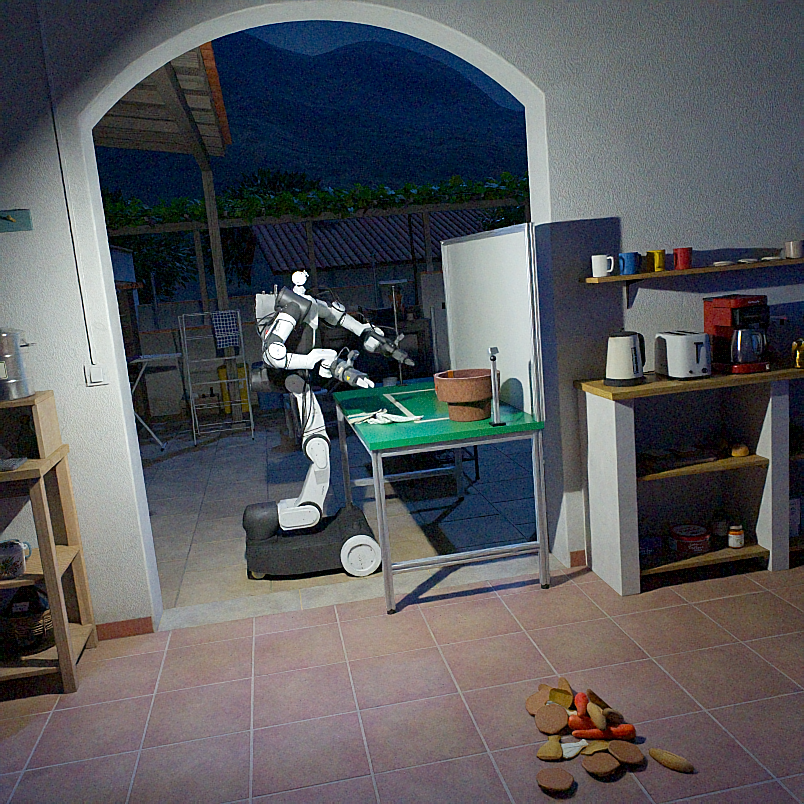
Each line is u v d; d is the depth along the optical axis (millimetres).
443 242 4699
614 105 3455
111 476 3316
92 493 3313
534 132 3541
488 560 3952
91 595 3380
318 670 3000
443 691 2777
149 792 2361
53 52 3025
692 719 2489
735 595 3329
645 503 3791
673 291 3644
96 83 3069
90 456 3287
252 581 3946
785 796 2113
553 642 3059
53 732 2732
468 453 5600
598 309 3591
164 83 4158
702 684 2680
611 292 3590
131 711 2824
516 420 3477
